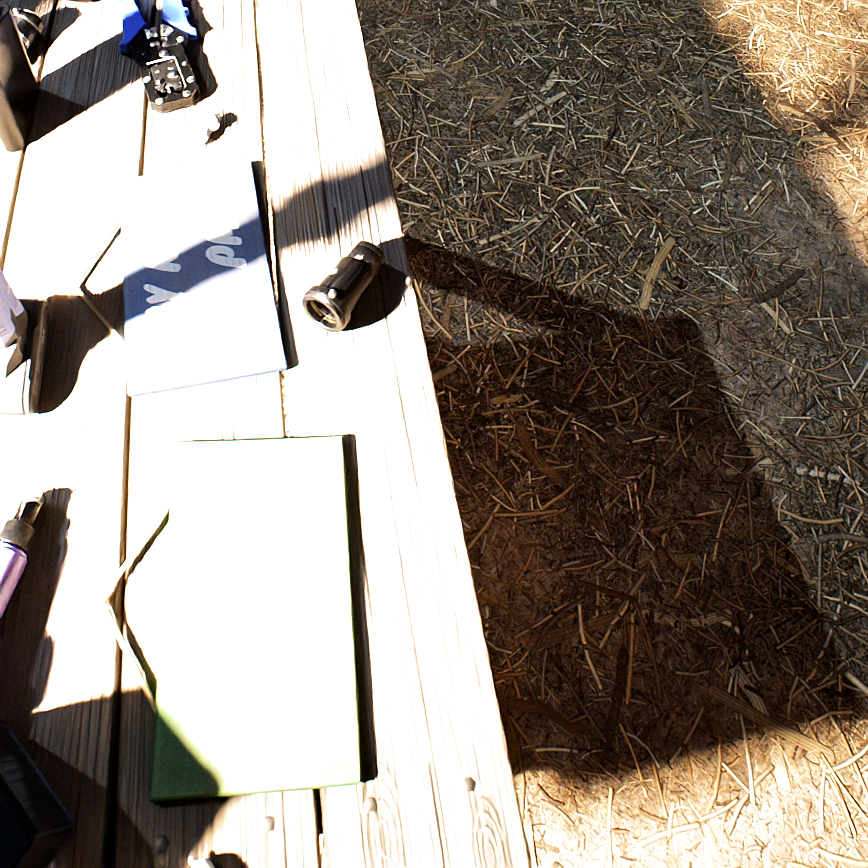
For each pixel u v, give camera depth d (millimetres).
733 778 964
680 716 1012
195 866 389
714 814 938
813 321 1477
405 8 2121
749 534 1190
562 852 908
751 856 911
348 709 446
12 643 467
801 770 971
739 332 1459
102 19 913
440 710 453
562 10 2145
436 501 548
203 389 603
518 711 1014
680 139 1820
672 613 1107
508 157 1762
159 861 397
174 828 407
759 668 1054
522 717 1009
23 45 776
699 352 1428
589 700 1025
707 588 1132
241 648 467
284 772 422
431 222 1629
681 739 993
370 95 842
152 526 521
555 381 1384
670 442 1303
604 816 934
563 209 1664
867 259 1586
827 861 911
